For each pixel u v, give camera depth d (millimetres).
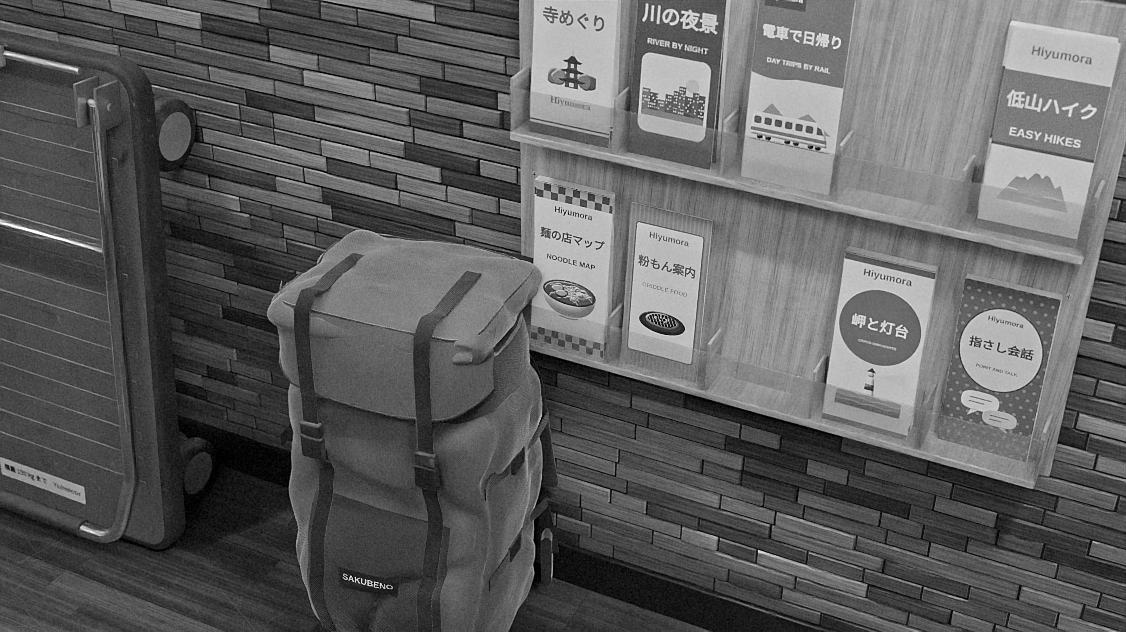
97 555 2128
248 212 2028
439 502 1753
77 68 1816
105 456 2097
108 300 1928
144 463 2066
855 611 1889
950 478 1730
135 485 2055
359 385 1687
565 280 1791
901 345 1630
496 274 1733
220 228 2068
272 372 2165
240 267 2083
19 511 2145
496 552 1813
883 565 1837
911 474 1750
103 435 2082
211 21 1893
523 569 1903
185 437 2220
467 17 1720
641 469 1933
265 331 2129
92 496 2144
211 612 2031
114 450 2082
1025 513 1707
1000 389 1615
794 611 1934
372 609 1833
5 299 2061
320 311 1674
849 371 1672
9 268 2031
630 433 1912
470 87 1768
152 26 1944
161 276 1938
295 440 1812
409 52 1780
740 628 1984
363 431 1738
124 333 1952
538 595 2067
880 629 1884
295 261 2031
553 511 2042
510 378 1729
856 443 1765
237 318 2140
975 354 1608
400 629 1826
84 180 1904
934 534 1778
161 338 1970
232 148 1985
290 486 1865
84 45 2014
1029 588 1756
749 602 1964
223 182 2023
